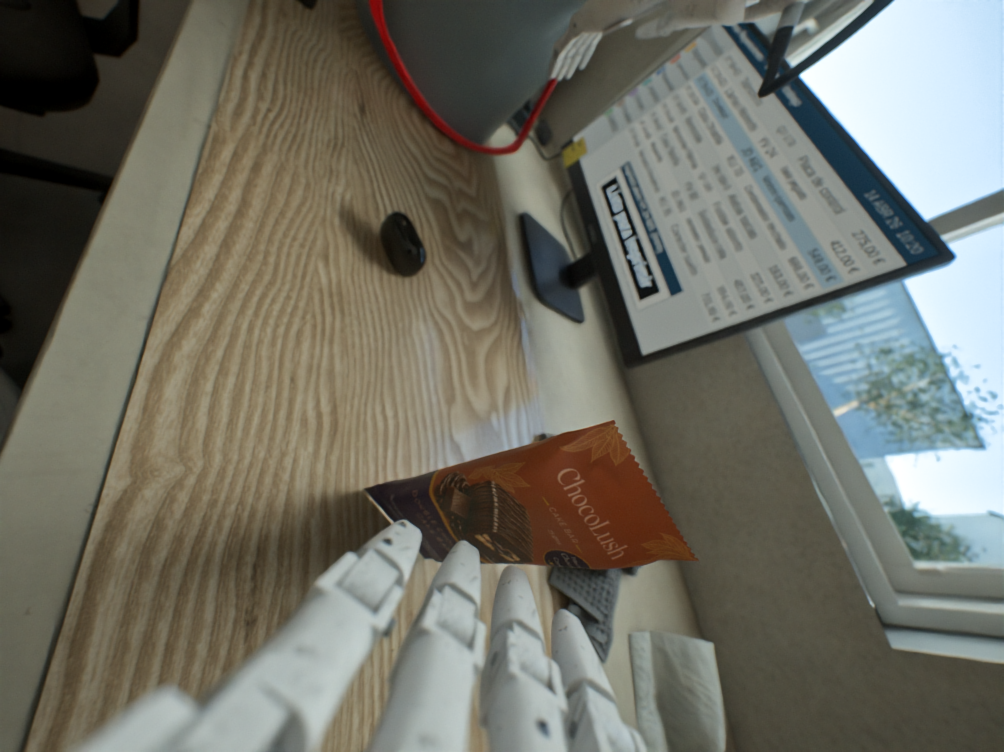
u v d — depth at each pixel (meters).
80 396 0.150
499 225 0.541
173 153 0.214
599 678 0.076
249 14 0.301
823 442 0.597
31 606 0.124
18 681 0.117
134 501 0.150
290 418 0.210
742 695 0.531
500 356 0.410
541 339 0.513
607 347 0.743
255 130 0.264
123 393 0.160
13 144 0.657
